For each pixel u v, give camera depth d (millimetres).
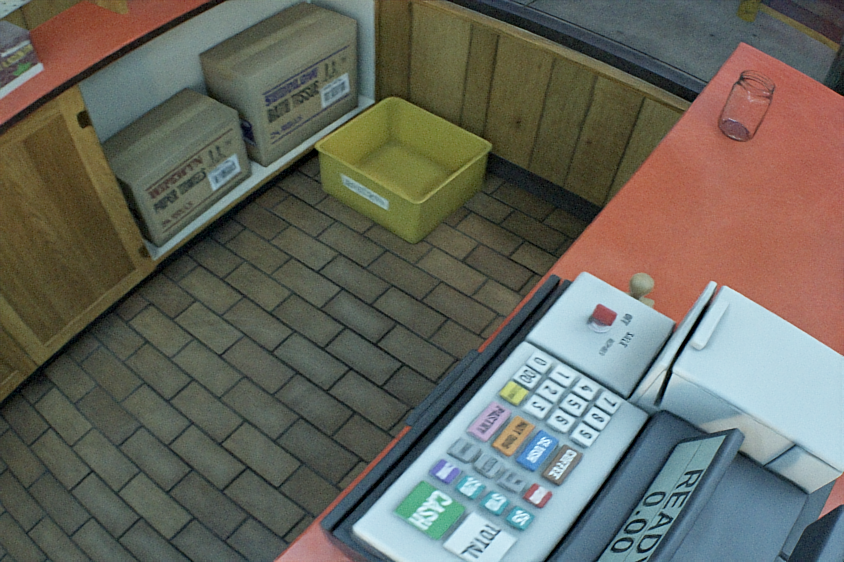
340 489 1609
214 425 1698
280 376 1799
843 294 910
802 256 954
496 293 1997
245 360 1825
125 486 1569
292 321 1910
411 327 1913
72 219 1494
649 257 938
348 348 1863
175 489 1578
